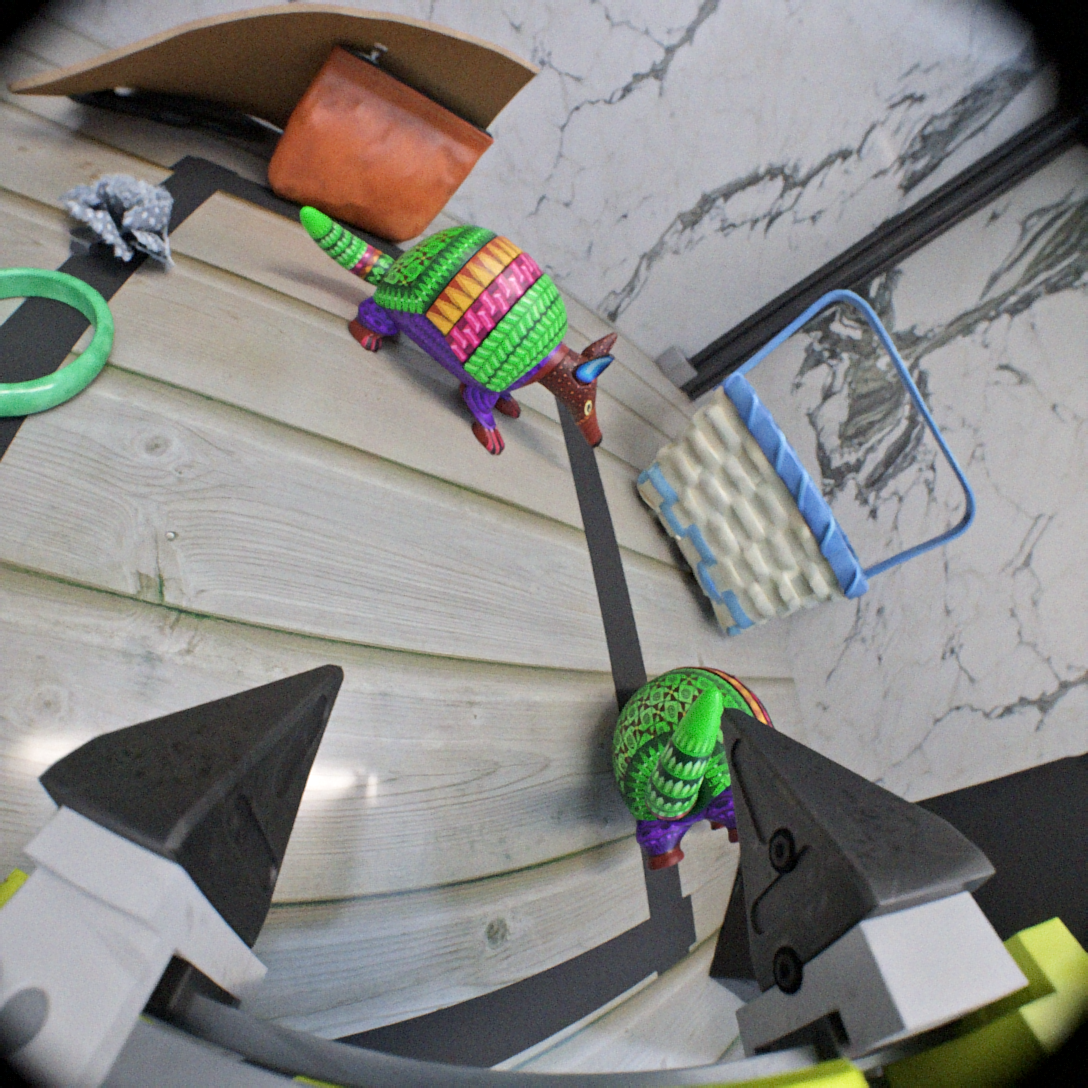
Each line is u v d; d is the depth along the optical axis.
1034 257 0.270
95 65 0.092
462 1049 0.097
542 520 0.257
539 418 0.305
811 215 0.398
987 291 0.317
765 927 0.055
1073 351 0.245
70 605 0.089
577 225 0.426
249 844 0.054
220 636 0.121
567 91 0.289
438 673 0.171
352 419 0.196
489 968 0.121
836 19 0.203
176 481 0.128
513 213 0.407
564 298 0.471
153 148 0.163
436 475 0.217
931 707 0.323
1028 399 0.284
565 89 0.287
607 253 0.461
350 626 0.155
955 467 0.241
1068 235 0.239
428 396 0.238
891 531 0.397
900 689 0.354
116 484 0.111
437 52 0.160
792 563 0.275
